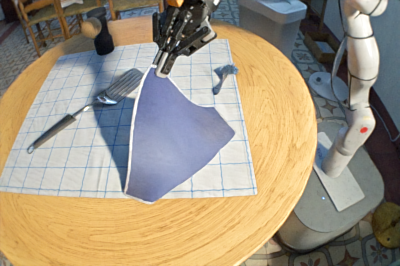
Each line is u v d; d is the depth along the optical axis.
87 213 0.397
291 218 0.895
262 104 0.549
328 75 1.782
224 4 2.654
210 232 0.380
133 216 0.397
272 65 0.640
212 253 0.359
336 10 1.978
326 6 2.153
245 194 0.419
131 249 0.362
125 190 0.418
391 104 1.423
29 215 0.386
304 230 0.851
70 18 2.721
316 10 2.398
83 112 0.545
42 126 0.524
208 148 0.449
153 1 1.722
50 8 1.944
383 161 1.316
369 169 0.945
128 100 0.563
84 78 0.626
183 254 0.359
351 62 0.572
